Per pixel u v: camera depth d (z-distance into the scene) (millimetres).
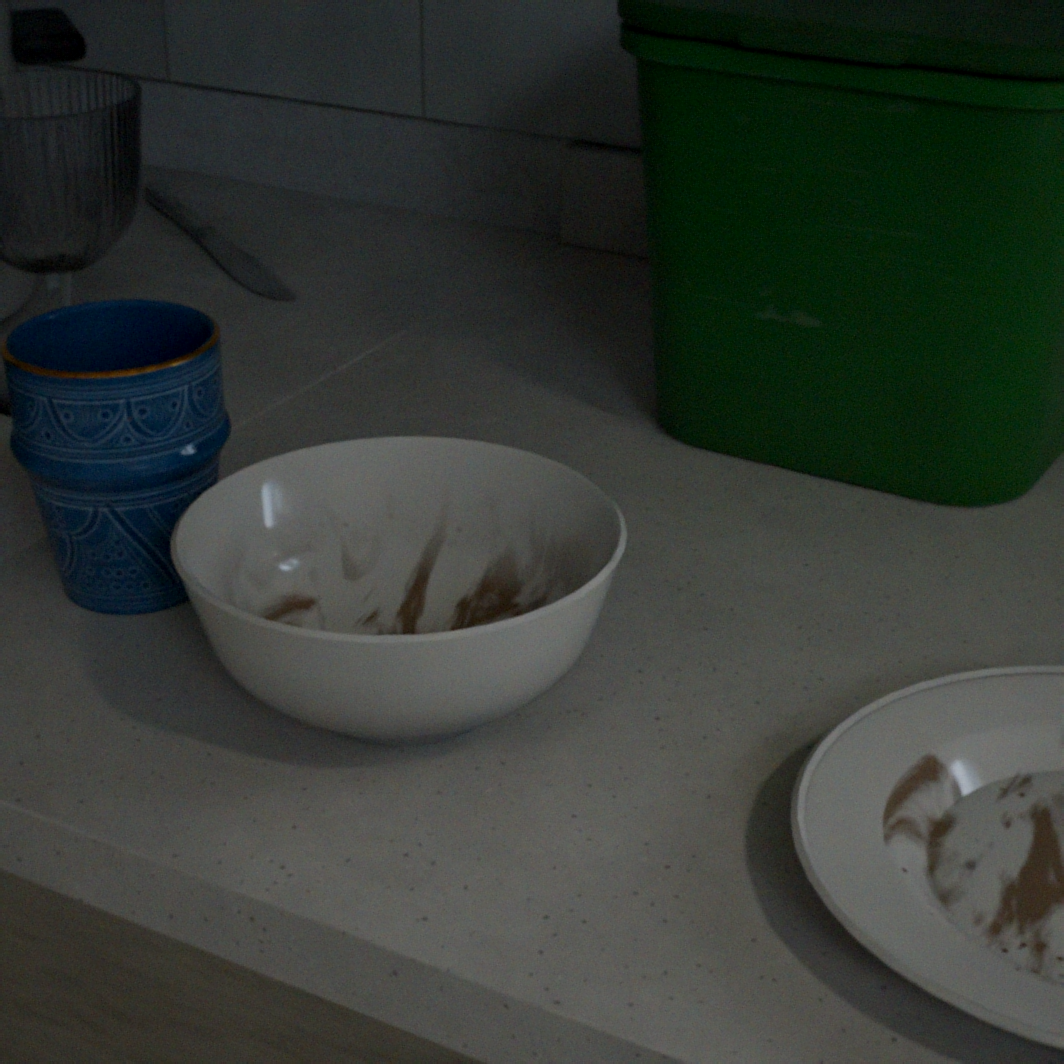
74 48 961
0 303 967
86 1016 671
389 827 598
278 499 691
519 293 1053
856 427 810
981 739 617
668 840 592
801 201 776
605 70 1084
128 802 610
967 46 705
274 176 1243
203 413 694
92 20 1258
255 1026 624
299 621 685
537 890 569
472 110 1139
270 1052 626
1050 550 771
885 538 781
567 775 624
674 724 653
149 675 682
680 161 798
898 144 742
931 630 712
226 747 639
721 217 799
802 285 793
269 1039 623
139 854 586
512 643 587
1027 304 755
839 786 587
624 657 694
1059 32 718
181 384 680
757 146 775
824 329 797
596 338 990
